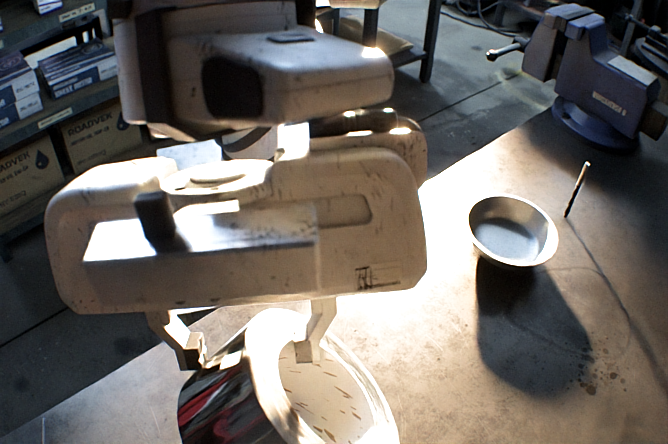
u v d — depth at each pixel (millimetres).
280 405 242
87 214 235
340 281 259
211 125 214
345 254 254
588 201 798
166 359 569
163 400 531
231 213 195
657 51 1152
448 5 3828
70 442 480
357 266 256
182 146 1155
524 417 529
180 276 184
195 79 187
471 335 610
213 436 244
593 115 918
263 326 281
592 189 822
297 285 191
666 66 1113
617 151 900
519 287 665
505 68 3065
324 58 176
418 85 2815
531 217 719
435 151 2375
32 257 1817
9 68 1584
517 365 579
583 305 643
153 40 181
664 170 883
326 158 238
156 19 178
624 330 613
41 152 1790
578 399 542
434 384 561
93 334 1597
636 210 789
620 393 545
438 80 2874
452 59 3091
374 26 2278
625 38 2792
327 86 173
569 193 810
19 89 1531
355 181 241
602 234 743
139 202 173
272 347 273
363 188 243
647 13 3149
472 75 2953
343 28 2814
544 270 687
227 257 180
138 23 185
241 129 222
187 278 185
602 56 878
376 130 247
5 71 1568
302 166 237
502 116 2640
